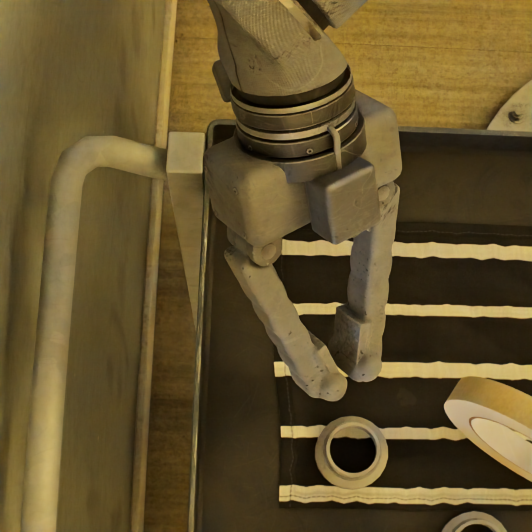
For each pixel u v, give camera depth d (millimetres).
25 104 772
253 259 620
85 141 779
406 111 1783
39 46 810
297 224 613
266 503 743
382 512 743
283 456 753
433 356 778
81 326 1051
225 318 784
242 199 593
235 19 536
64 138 930
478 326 786
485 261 802
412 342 781
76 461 1036
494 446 736
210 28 1820
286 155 593
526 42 1830
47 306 731
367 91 1792
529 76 1810
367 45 1819
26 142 780
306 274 795
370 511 743
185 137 797
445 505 745
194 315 1151
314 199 601
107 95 1171
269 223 602
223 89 684
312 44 560
